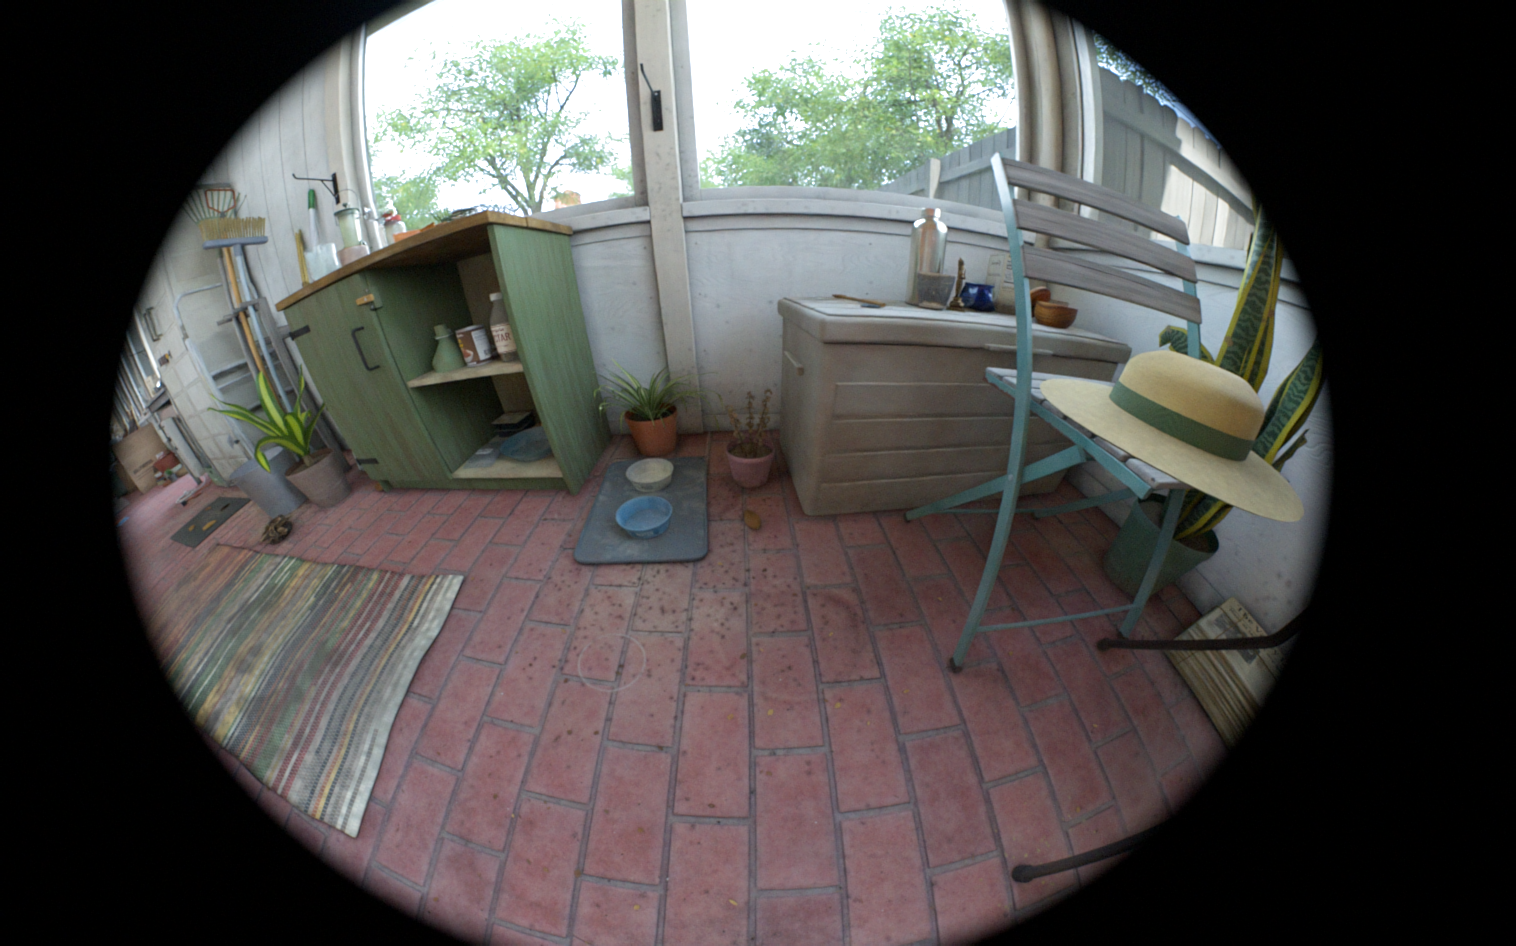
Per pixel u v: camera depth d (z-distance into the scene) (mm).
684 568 686
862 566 660
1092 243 279
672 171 715
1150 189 358
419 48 375
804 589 625
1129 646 321
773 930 138
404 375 703
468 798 264
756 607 593
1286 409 152
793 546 728
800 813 280
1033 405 356
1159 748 189
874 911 144
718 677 474
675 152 681
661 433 1040
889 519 778
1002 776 264
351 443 810
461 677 442
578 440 951
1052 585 536
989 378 454
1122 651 364
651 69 521
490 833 226
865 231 813
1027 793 229
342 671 390
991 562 401
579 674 474
